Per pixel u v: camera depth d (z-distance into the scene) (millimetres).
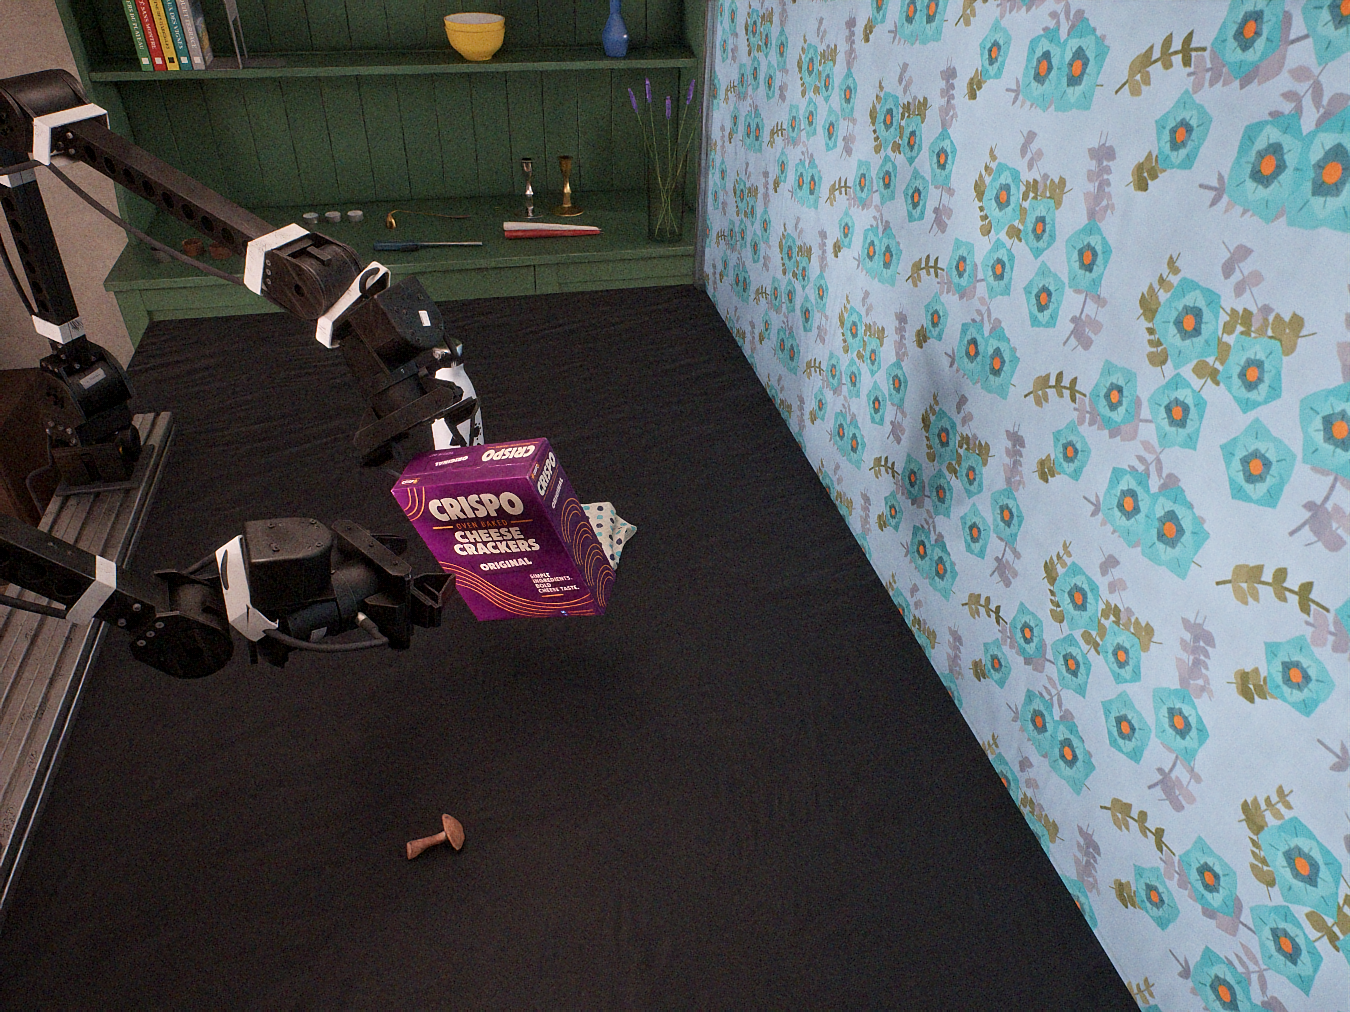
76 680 1076
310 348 1788
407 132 2437
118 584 736
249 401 1628
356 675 1130
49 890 901
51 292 1173
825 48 1273
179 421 1572
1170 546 734
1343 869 611
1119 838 838
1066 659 886
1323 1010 640
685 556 1322
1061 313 835
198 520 1361
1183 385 701
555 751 1047
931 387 1087
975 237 959
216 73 2109
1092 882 886
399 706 1093
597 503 1361
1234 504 666
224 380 1684
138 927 874
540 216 2462
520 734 1065
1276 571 637
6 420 2393
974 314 977
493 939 873
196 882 912
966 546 1049
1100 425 800
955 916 902
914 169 1068
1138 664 786
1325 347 581
